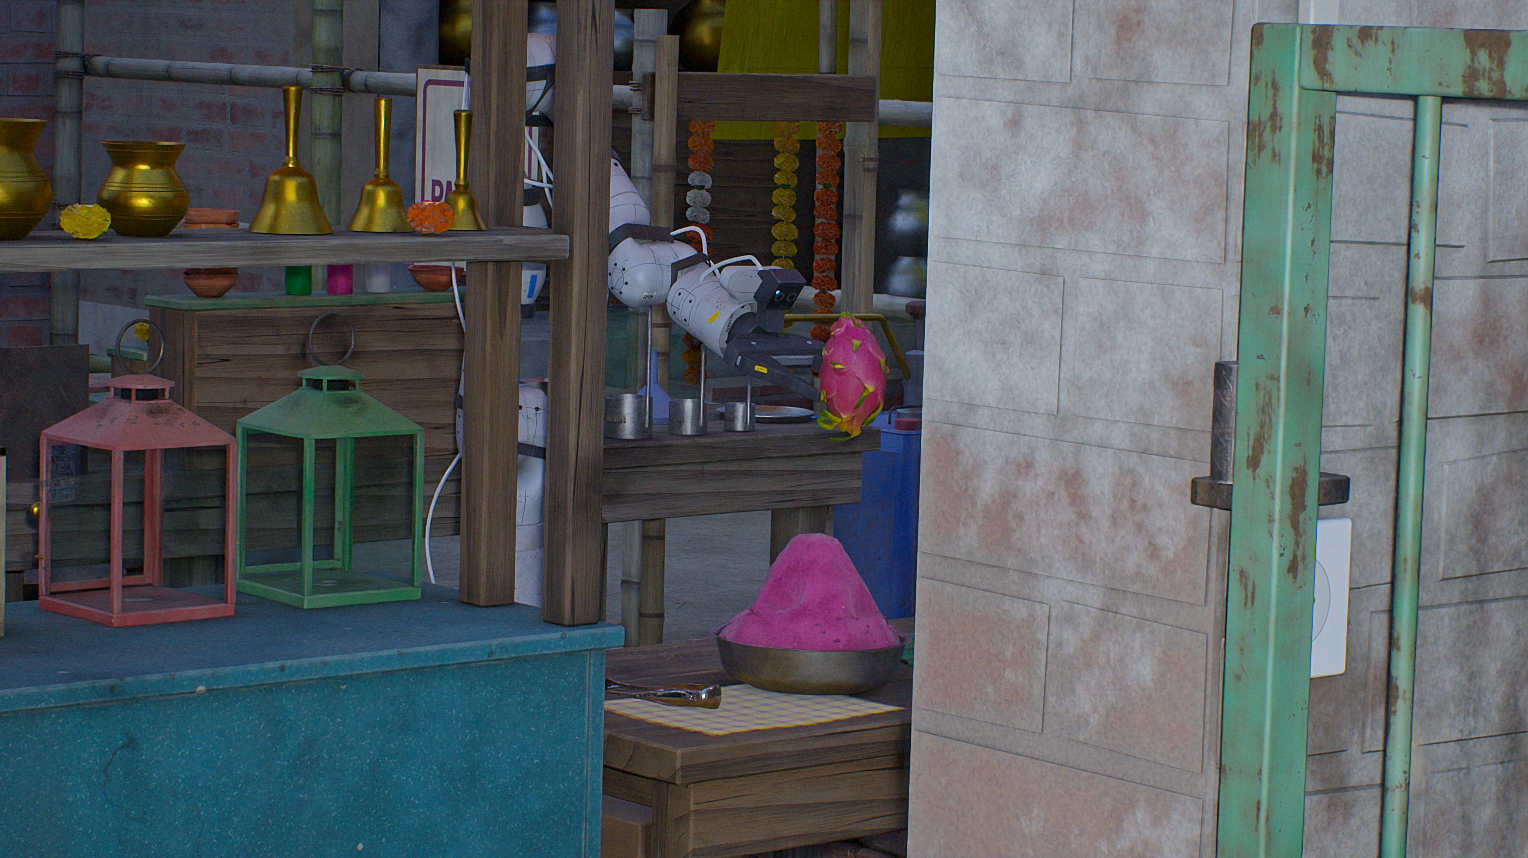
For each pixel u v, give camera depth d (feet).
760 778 12.132
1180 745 6.623
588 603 11.686
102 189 10.799
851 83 21.744
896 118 26.541
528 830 11.581
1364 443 6.766
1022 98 6.846
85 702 10.495
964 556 7.006
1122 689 6.722
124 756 10.631
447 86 30.143
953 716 7.055
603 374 11.636
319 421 11.850
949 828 7.070
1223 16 6.471
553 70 14.755
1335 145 6.624
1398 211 6.748
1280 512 6.262
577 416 11.587
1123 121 6.658
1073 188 6.756
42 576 11.676
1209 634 6.565
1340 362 6.696
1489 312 6.940
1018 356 6.879
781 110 21.426
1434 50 5.967
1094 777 6.784
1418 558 6.111
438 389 17.586
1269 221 6.240
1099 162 6.706
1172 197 6.578
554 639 11.531
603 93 11.530
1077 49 6.738
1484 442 6.982
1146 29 6.606
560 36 11.530
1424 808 6.968
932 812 7.102
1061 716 6.844
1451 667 6.968
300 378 17.089
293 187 11.139
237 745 10.870
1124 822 6.734
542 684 11.560
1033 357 6.851
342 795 11.123
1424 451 6.097
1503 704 7.067
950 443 7.022
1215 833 6.613
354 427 11.890
